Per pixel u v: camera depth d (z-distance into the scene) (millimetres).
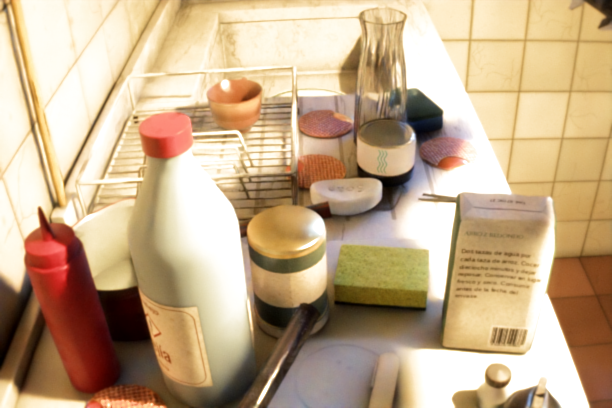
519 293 611
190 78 1255
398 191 929
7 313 682
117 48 1133
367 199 875
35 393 643
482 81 1758
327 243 821
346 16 1560
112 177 989
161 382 654
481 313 634
